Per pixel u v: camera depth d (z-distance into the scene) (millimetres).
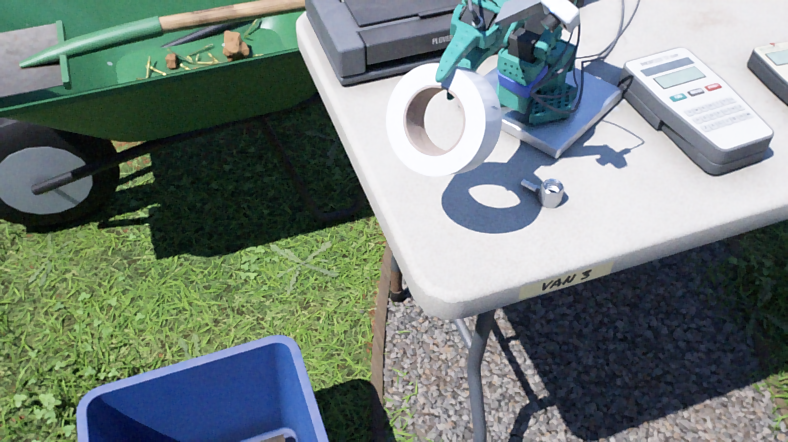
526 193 900
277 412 1438
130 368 1557
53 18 1692
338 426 1491
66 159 1688
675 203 889
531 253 837
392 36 1011
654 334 1641
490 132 724
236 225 1851
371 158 941
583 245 845
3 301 1681
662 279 1744
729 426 1494
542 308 1688
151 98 1390
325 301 1696
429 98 775
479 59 770
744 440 1474
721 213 878
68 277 1743
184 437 1387
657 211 880
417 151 751
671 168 929
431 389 1550
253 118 1592
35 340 1626
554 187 886
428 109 1006
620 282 1738
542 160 939
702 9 1172
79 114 1363
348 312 1677
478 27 718
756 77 1054
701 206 886
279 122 2117
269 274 1746
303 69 1467
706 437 1478
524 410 1518
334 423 1492
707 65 998
